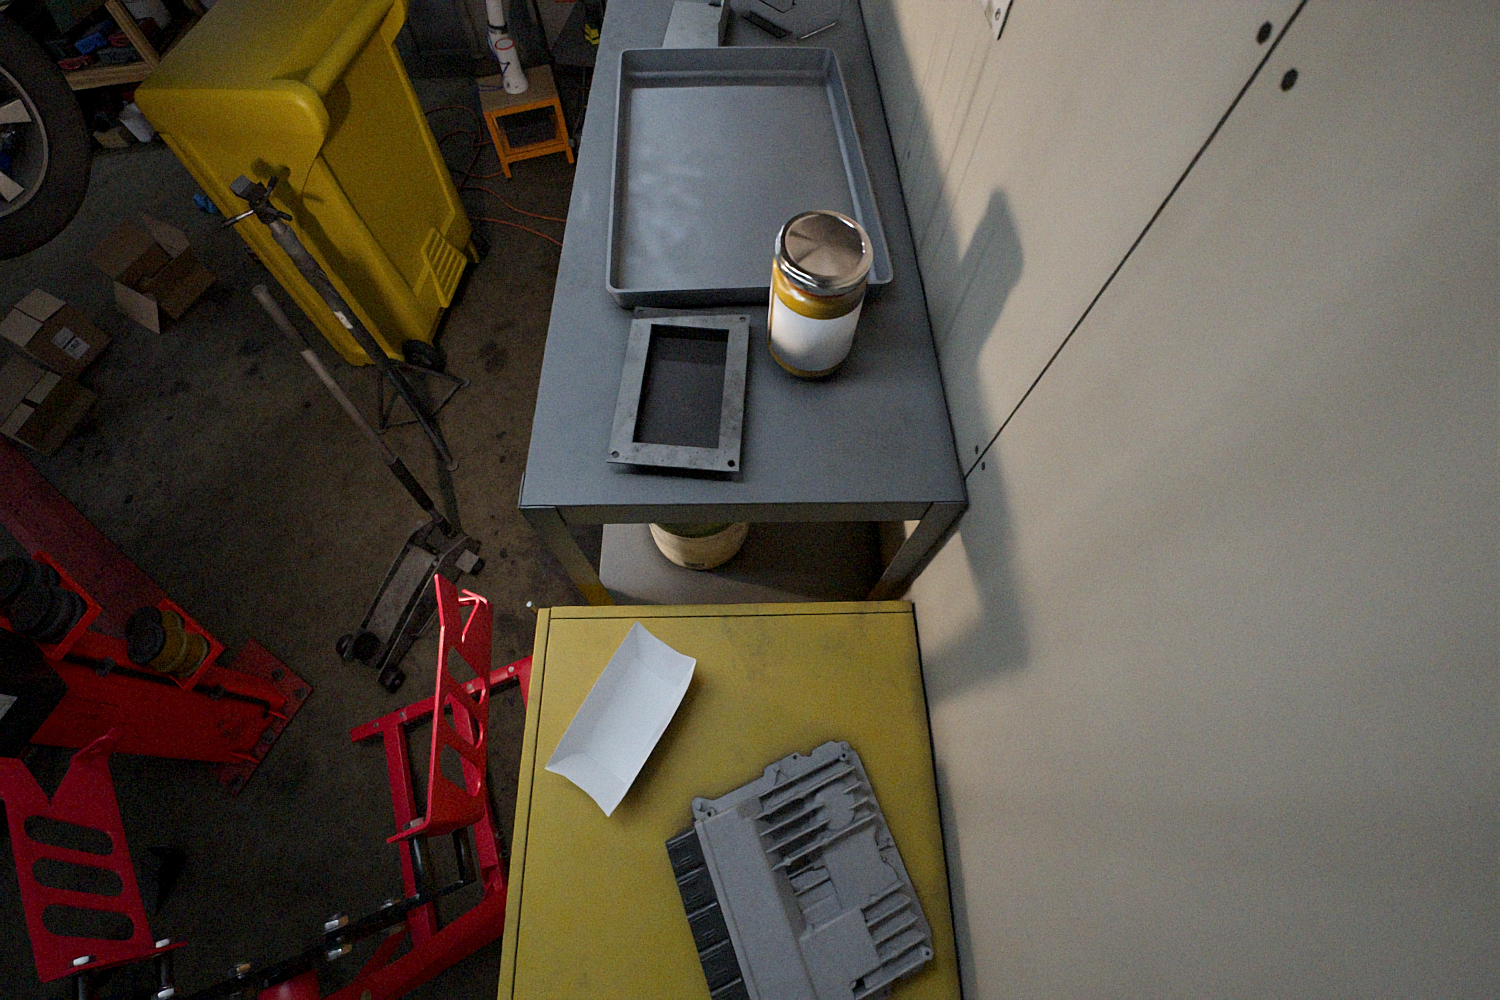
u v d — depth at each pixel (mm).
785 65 717
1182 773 250
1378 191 161
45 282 2933
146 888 1790
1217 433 230
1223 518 228
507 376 2753
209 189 1860
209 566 2309
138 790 1950
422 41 3556
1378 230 162
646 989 483
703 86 707
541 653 599
